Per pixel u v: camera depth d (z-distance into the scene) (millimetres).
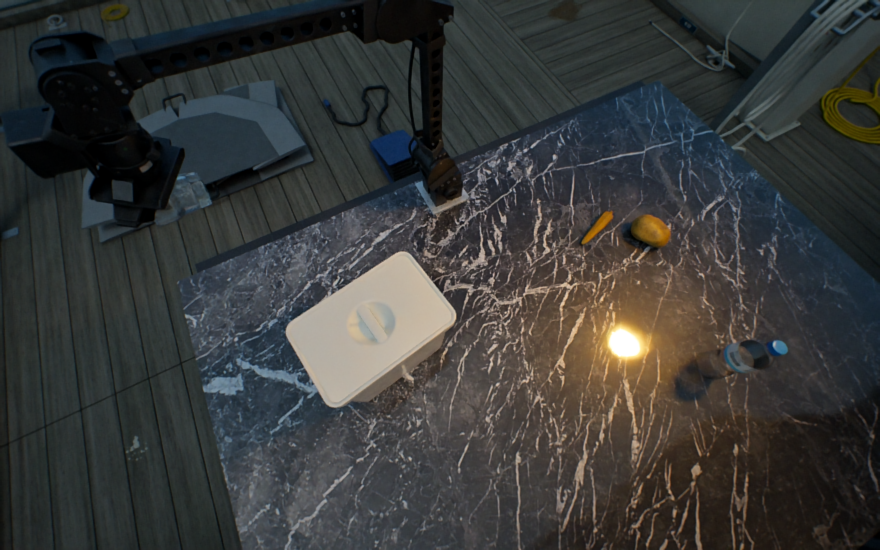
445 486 767
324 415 823
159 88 2479
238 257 984
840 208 2093
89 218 1903
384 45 2662
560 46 2660
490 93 2464
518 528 737
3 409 1649
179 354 1759
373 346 658
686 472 778
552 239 1007
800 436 807
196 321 911
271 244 1000
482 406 831
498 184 1083
